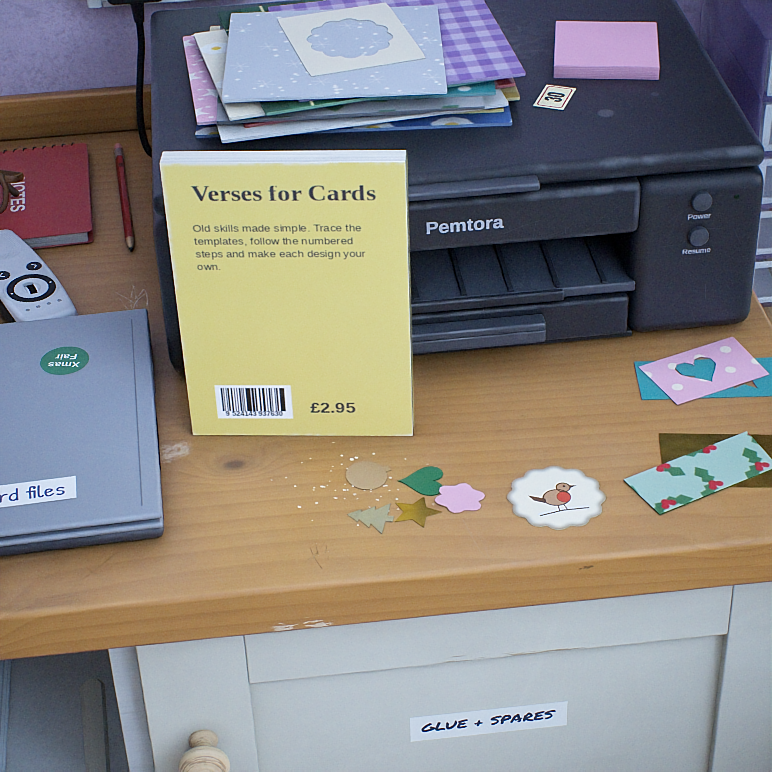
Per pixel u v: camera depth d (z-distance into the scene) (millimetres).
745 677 1206
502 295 1221
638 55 1277
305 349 1144
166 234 1166
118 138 1537
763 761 1260
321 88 1208
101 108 1530
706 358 1244
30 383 1205
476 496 1129
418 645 1152
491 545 1091
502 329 1221
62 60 1516
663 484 1132
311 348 1143
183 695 1155
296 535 1105
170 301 1198
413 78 1215
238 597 1066
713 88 1254
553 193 1181
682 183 1190
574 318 1240
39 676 1429
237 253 1102
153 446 1144
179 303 1127
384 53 1247
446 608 1091
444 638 1151
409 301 1122
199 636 1081
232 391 1167
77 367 1218
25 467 1130
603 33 1309
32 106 1522
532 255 1264
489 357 1254
